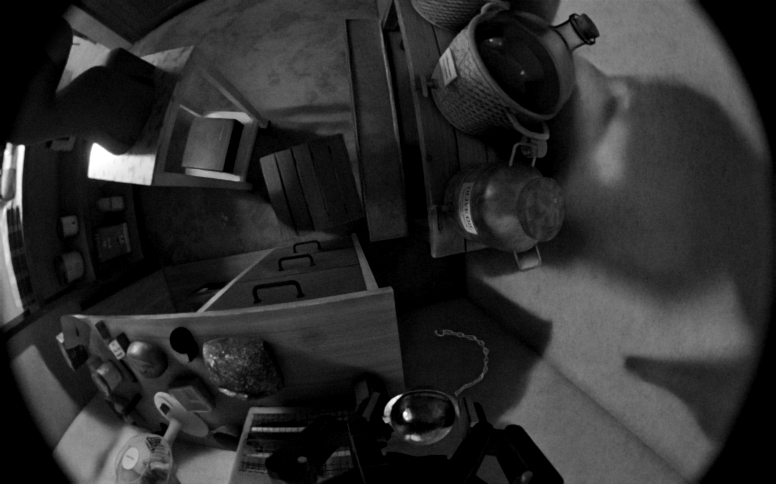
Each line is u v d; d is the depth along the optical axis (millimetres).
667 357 218
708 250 133
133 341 317
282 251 1003
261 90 996
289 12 884
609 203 440
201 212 1061
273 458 65
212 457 386
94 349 269
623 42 192
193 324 354
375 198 957
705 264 141
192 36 744
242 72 937
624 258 406
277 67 981
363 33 781
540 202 406
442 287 1446
